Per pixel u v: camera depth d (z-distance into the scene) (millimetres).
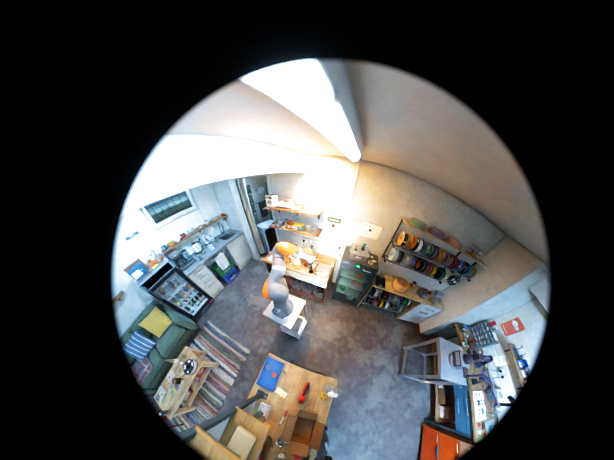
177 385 588
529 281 424
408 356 1706
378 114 155
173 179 182
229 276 2229
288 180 1190
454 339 1577
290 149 671
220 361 1223
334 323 2029
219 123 154
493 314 919
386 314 2277
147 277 633
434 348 1636
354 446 780
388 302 2080
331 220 1488
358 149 355
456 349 1012
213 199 1521
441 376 808
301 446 382
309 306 2187
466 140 104
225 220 1982
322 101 74
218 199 1601
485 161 120
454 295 1402
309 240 1809
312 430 495
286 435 411
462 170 242
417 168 528
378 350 1769
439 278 1338
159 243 873
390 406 1155
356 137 256
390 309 2098
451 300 1439
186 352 874
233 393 1001
